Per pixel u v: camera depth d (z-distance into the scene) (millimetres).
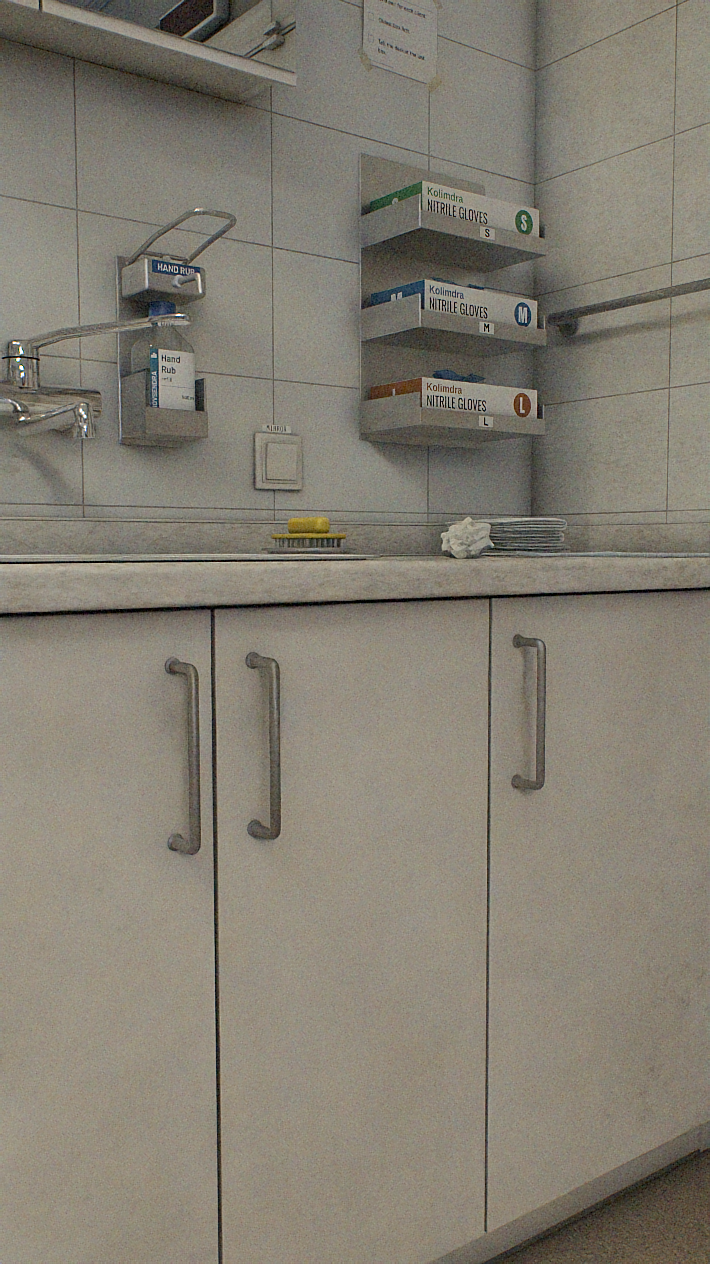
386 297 1700
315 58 1658
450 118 1821
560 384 1919
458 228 1654
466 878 1239
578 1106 1378
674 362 1732
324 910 1123
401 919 1186
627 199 1787
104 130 1468
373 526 1770
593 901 1372
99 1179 991
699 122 1675
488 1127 1285
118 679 972
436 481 1851
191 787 977
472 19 1836
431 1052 1224
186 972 1031
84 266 1463
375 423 1716
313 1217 1139
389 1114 1192
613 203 1810
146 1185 1020
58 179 1435
